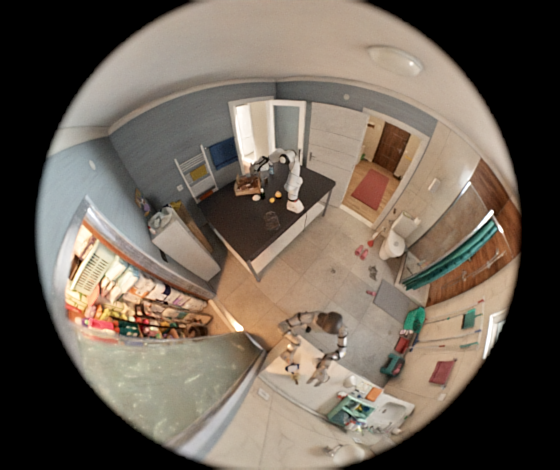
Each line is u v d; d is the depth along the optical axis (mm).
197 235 1910
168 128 1214
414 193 1497
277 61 669
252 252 1399
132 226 749
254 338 1563
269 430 193
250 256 1373
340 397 526
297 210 1698
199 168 1925
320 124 1821
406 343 1167
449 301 867
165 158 1448
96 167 359
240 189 1881
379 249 2284
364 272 2052
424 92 314
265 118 2651
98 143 362
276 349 1201
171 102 989
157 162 1381
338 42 221
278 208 1752
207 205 1851
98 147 370
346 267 2134
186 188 2013
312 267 2174
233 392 388
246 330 1629
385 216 2177
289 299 1892
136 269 736
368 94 1085
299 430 230
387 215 2131
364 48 197
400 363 896
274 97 2038
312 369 752
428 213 1429
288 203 1695
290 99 1939
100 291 449
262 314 1770
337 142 1909
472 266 637
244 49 358
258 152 3683
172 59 200
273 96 1997
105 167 501
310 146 2233
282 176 2187
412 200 1585
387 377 920
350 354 1321
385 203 3047
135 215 898
